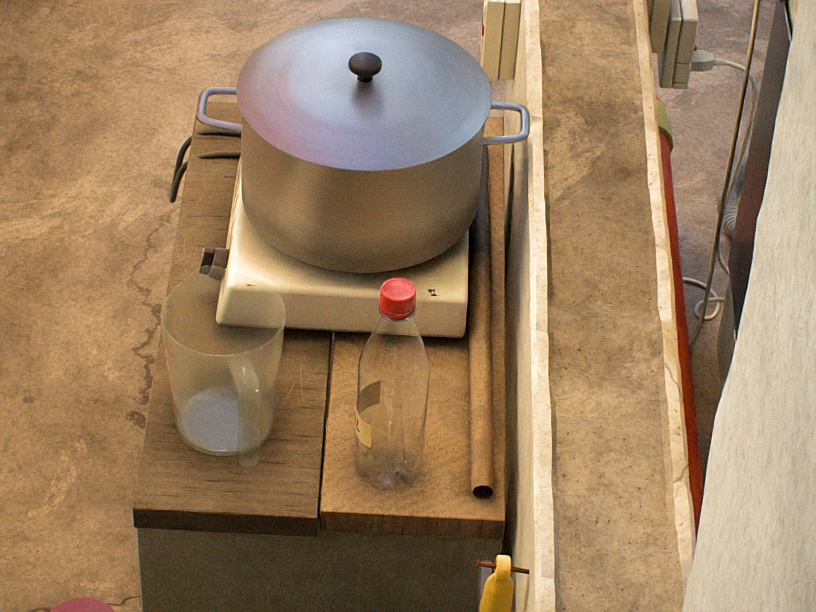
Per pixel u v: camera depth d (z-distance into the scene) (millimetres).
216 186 2439
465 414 2190
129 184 3080
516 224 2394
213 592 2200
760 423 767
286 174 2151
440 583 2174
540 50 2379
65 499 2629
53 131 3163
